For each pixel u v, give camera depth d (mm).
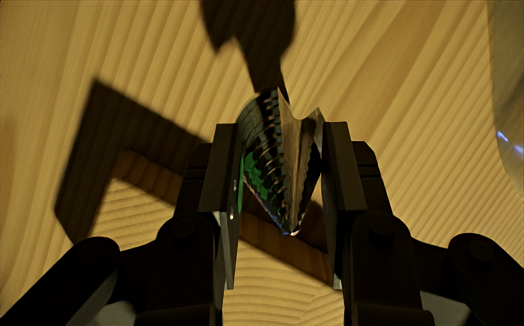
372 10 154
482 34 159
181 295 74
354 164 104
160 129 168
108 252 82
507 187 186
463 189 186
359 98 167
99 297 77
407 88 166
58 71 158
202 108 166
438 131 174
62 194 178
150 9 151
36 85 159
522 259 203
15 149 169
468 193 187
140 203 156
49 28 151
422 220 191
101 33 153
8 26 150
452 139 176
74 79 159
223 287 98
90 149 170
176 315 65
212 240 84
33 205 179
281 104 134
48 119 165
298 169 121
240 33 155
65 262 81
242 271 170
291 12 153
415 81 165
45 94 161
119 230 160
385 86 166
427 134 175
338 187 97
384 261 79
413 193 185
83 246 82
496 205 190
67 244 187
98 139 169
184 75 160
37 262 191
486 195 187
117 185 153
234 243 107
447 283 80
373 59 161
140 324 64
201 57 158
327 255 192
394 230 83
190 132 170
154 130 169
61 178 175
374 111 170
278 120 127
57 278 78
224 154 108
